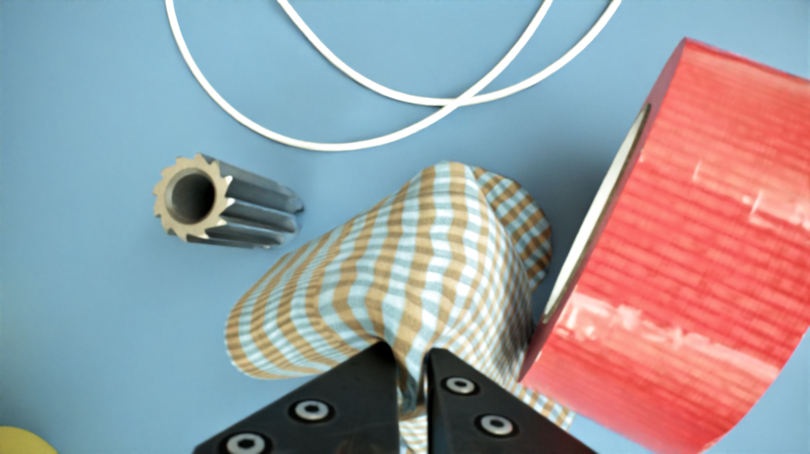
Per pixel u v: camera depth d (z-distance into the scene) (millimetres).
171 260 312
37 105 337
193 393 303
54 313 323
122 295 316
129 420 309
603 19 275
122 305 315
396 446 98
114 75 328
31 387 322
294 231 291
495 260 163
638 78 273
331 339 140
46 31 340
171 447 303
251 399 296
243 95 312
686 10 271
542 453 101
